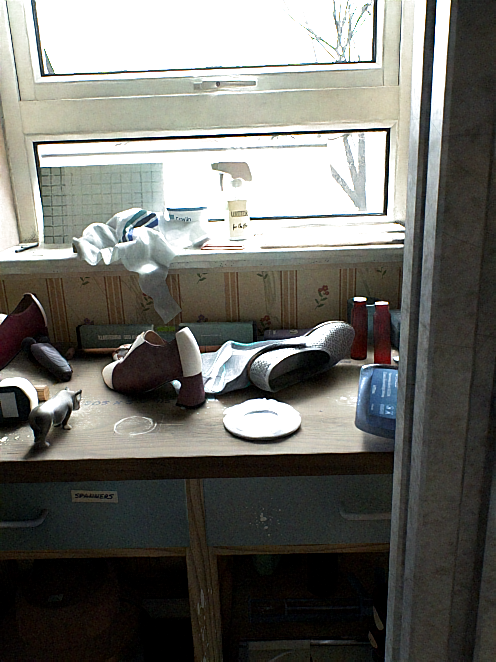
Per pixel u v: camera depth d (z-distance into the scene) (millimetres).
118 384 1054
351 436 872
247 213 1394
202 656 986
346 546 916
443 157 168
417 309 207
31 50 1375
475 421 203
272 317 1339
